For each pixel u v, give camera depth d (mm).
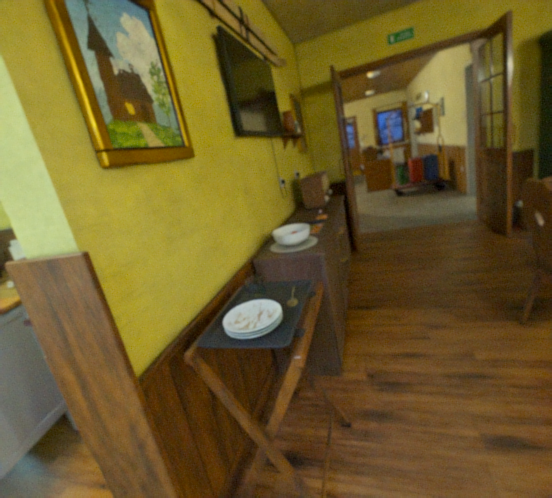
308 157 4047
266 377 1764
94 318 784
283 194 2641
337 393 1680
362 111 11028
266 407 1690
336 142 4144
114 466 984
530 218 1633
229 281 1471
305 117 4158
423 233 3874
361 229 4625
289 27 3382
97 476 1496
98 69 865
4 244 3346
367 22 3625
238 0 2106
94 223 808
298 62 3971
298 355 856
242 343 964
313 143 4234
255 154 2075
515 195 3728
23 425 1512
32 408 1572
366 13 3459
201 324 1197
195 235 1261
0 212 3246
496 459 1196
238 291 1325
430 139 7673
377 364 1828
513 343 1761
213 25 1667
